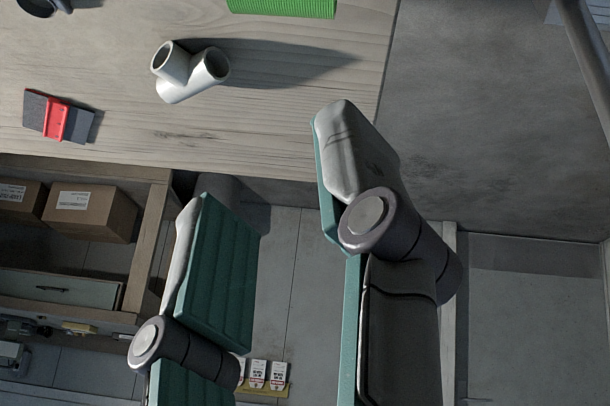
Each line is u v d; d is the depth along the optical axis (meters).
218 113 0.576
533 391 2.820
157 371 0.115
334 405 2.691
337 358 2.786
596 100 0.364
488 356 2.897
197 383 0.120
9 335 2.435
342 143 0.122
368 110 0.539
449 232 3.059
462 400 2.772
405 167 2.512
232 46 0.466
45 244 3.026
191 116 0.587
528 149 2.232
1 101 0.597
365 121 0.133
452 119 2.084
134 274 2.377
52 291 2.303
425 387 0.081
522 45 1.641
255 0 0.307
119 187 2.656
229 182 2.780
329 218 0.108
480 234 3.186
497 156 2.318
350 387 0.078
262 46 0.462
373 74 0.483
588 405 2.787
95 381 2.724
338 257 3.010
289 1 0.305
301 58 0.472
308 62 0.477
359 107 0.536
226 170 0.711
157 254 3.009
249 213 3.114
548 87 1.823
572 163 2.300
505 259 3.122
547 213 2.835
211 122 0.595
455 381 2.844
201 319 0.127
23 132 0.667
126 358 2.775
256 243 0.162
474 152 2.308
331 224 0.106
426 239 0.099
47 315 2.291
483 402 2.799
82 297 2.294
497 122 2.067
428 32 1.639
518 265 3.108
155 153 0.685
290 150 0.639
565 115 1.967
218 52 0.471
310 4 0.307
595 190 2.518
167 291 0.133
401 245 0.095
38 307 2.243
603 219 2.831
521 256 3.130
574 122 2.003
